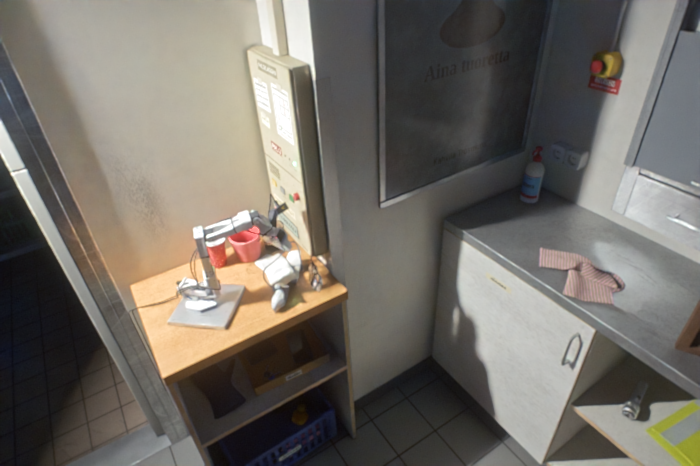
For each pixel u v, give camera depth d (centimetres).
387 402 207.9
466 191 172.1
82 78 114.3
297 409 198.6
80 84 114.7
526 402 165.1
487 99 152.9
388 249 163.2
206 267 127.7
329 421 186.3
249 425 200.3
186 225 150.2
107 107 120.6
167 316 136.0
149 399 175.8
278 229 130.2
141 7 113.9
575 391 146.0
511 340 159.9
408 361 210.1
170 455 191.7
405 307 187.2
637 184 145.6
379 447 190.5
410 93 133.4
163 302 139.7
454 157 157.9
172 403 183.6
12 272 300.0
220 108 137.6
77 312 265.8
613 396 151.2
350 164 134.7
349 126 127.9
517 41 147.4
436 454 186.9
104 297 145.0
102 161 126.4
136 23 115.0
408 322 193.9
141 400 182.7
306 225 140.7
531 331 149.3
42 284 288.4
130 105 123.5
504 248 151.8
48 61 108.7
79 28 108.9
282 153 136.2
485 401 188.6
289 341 173.7
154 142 131.7
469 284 169.3
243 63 134.9
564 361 136.5
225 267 153.8
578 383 143.3
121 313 151.2
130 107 123.7
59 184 122.0
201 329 131.0
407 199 156.0
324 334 175.0
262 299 140.1
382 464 184.6
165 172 137.8
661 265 141.0
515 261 146.1
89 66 113.9
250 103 142.1
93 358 236.9
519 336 155.4
